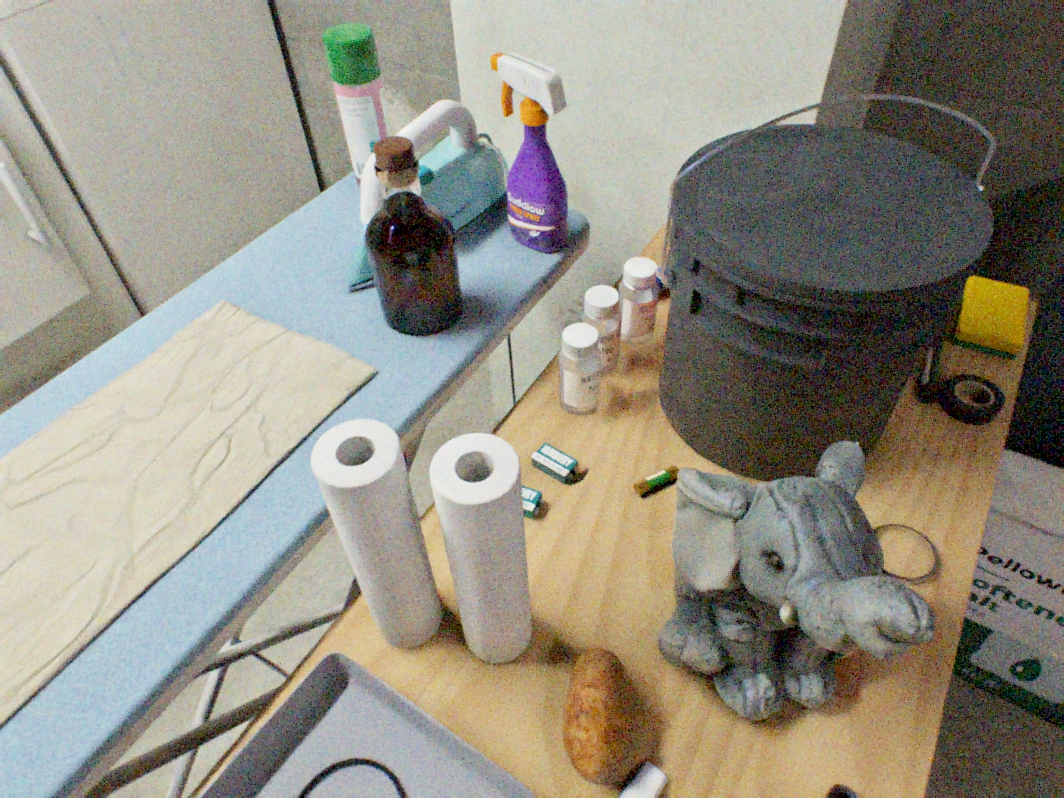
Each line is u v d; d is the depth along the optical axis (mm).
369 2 1902
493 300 887
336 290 908
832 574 483
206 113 1993
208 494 698
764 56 991
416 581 609
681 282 699
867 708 630
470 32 1206
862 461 561
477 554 528
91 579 639
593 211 1311
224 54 1977
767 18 959
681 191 692
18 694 575
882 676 648
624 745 583
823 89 979
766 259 622
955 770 1333
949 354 915
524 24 1146
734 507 545
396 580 590
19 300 1733
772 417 719
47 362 1886
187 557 657
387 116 1003
